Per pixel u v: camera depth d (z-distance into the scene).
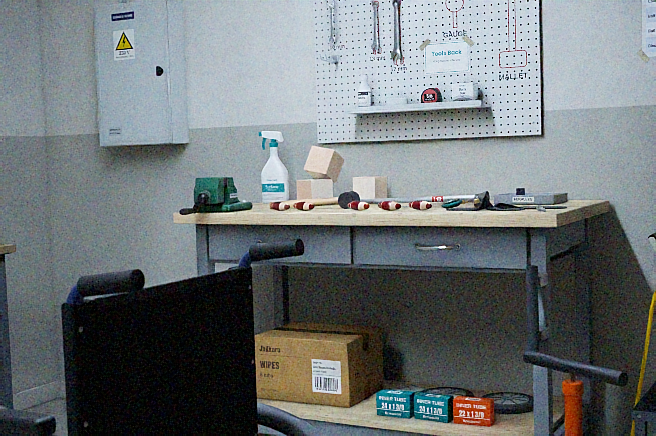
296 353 3.196
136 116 3.891
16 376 4.168
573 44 3.127
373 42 3.438
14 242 4.155
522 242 2.667
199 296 1.630
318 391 3.168
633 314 3.099
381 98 3.456
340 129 3.547
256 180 3.772
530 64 3.179
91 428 1.403
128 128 3.917
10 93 4.132
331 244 2.966
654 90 3.015
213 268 3.239
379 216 2.816
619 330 3.125
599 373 1.831
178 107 3.855
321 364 3.156
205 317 1.645
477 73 3.272
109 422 1.435
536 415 2.688
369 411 3.073
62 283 4.327
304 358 3.184
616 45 3.061
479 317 3.359
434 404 2.930
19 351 4.183
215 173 3.867
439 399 2.920
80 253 4.260
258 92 3.737
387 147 3.483
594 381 3.178
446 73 3.325
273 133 3.549
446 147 3.371
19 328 4.182
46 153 4.314
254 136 3.761
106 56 3.945
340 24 3.514
